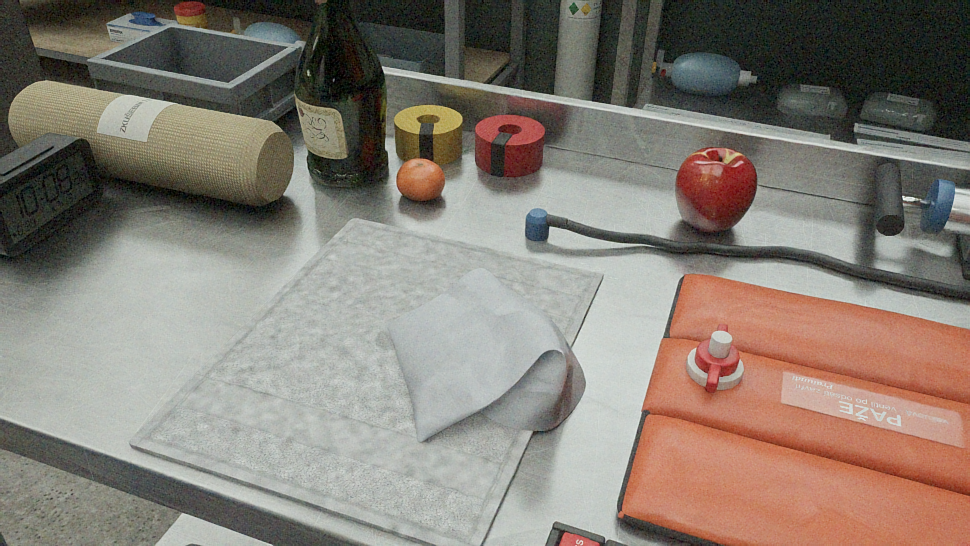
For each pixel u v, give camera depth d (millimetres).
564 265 756
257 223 814
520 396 578
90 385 621
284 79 999
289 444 569
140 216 820
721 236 811
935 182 780
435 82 974
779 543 494
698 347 602
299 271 741
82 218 815
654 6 2624
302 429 581
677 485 523
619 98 2342
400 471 551
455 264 755
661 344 653
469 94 966
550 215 789
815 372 614
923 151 2243
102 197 849
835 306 681
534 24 2897
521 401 578
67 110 833
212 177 796
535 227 788
